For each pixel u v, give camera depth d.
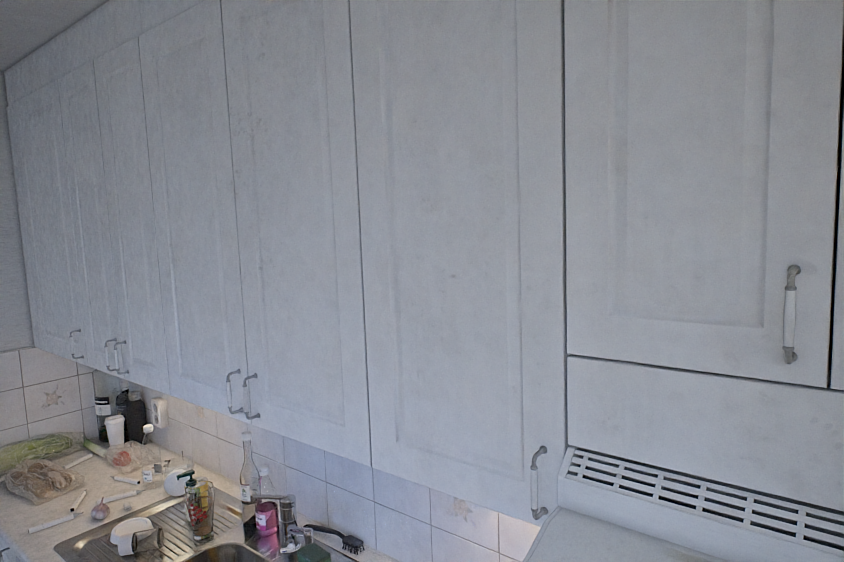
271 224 1.166
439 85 0.855
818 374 0.586
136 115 1.497
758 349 0.619
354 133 0.984
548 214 0.763
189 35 1.287
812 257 0.578
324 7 0.995
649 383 0.700
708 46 0.618
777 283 0.601
